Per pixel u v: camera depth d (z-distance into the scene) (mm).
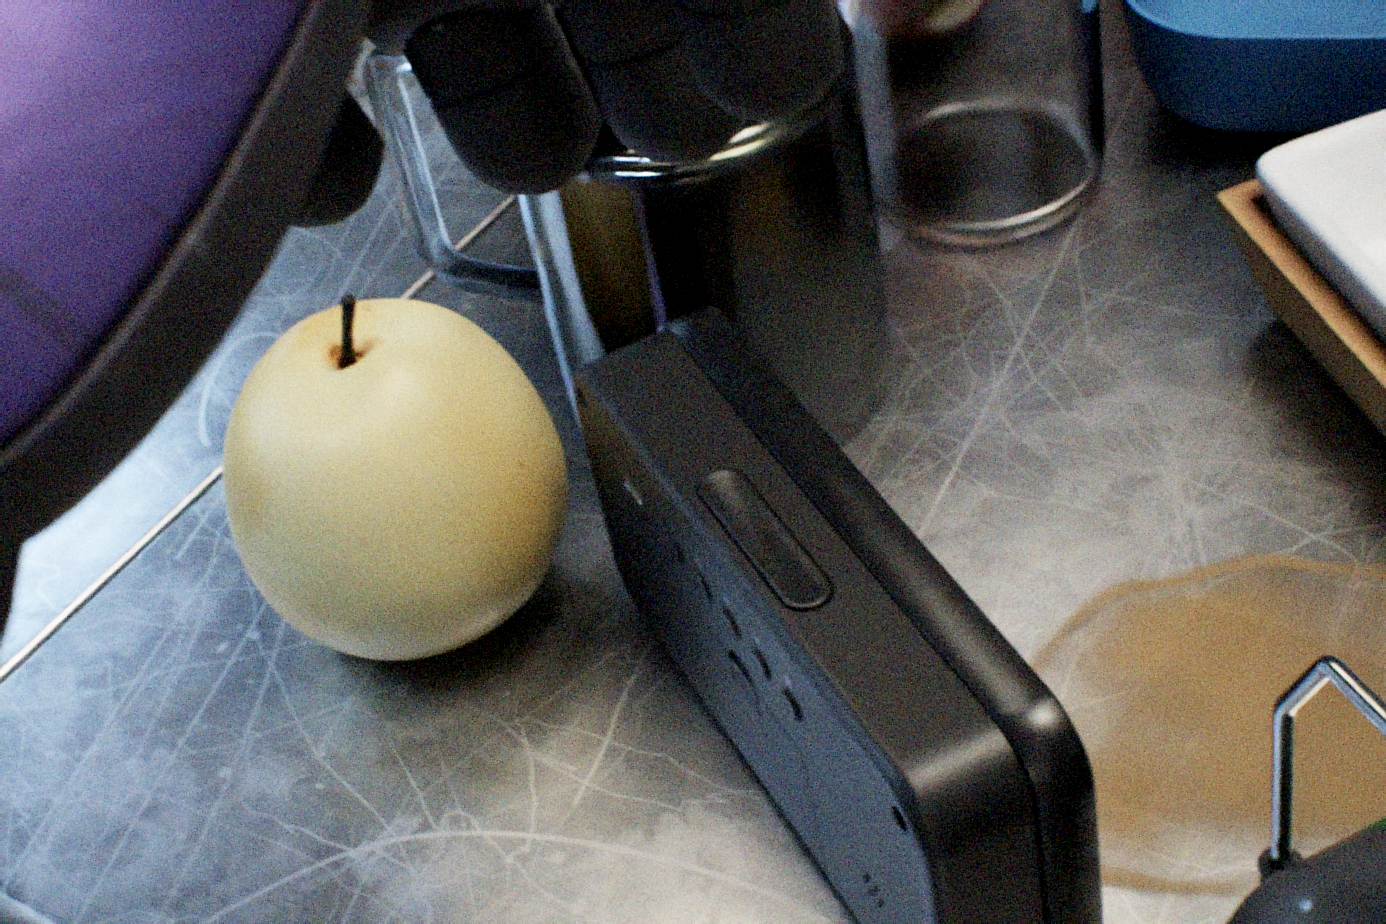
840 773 468
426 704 578
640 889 528
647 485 517
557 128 391
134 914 546
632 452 517
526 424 558
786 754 503
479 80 386
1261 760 526
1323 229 576
